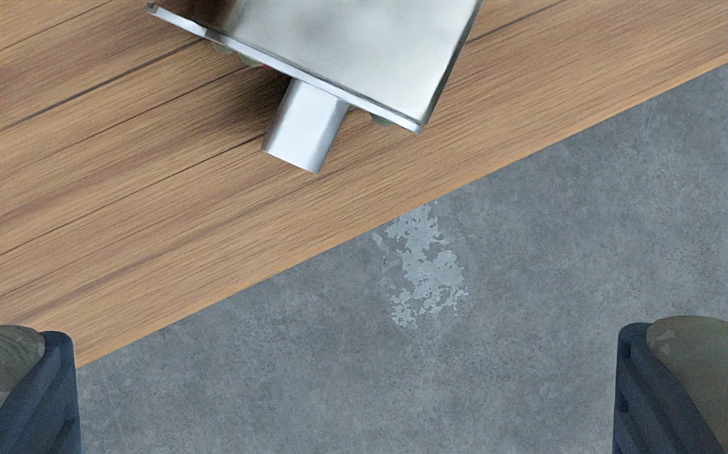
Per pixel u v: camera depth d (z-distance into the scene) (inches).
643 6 14.83
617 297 54.83
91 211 13.84
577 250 54.02
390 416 53.49
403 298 52.68
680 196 54.65
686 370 5.54
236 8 12.64
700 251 55.34
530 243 53.49
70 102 13.58
